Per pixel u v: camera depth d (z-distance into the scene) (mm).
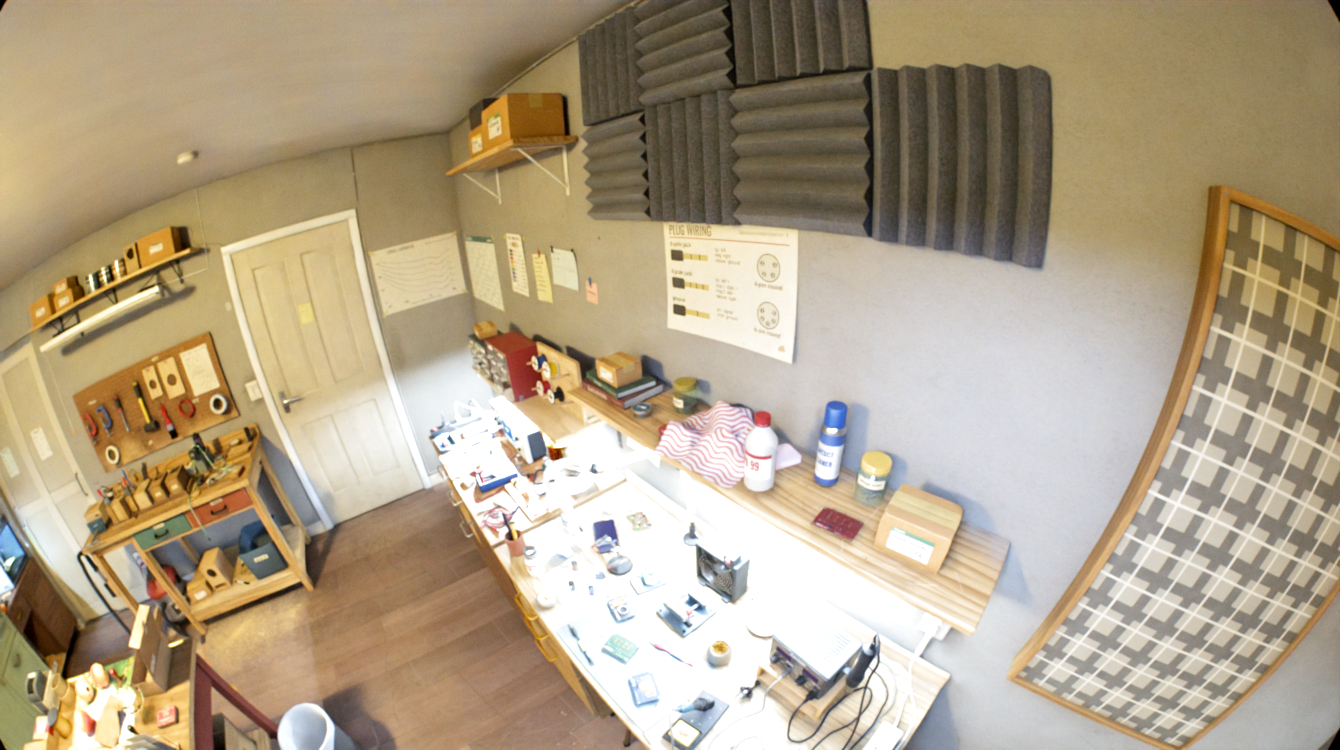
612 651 1018
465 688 1549
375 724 1284
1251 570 198
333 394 2333
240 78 638
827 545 715
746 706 861
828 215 734
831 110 639
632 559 1349
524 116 1200
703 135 871
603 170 1217
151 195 1053
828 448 820
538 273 1832
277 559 1799
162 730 379
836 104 642
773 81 728
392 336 2521
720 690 910
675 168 971
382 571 2166
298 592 1899
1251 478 219
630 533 1461
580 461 1310
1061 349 505
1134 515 398
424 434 2845
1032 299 524
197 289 1553
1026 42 377
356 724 1256
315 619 1751
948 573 608
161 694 479
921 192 594
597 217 1309
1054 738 549
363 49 828
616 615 1129
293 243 1924
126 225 1086
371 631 1761
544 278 1799
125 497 1107
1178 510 331
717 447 971
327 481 2415
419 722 1347
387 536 2450
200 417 1688
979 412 647
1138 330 394
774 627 1064
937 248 595
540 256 1765
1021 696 634
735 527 1309
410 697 1455
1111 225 388
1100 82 318
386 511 2681
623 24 935
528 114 1206
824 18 573
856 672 714
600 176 1225
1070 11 297
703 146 882
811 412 952
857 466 893
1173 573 331
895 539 655
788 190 770
